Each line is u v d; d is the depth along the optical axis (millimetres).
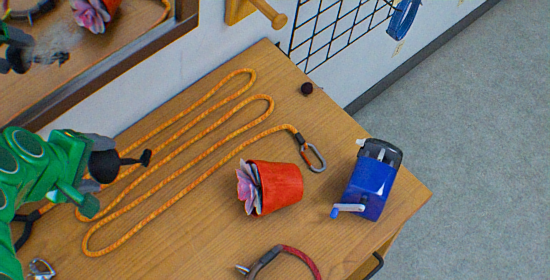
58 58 959
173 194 1234
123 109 1233
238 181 1282
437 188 2317
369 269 1712
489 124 2513
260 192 1215
